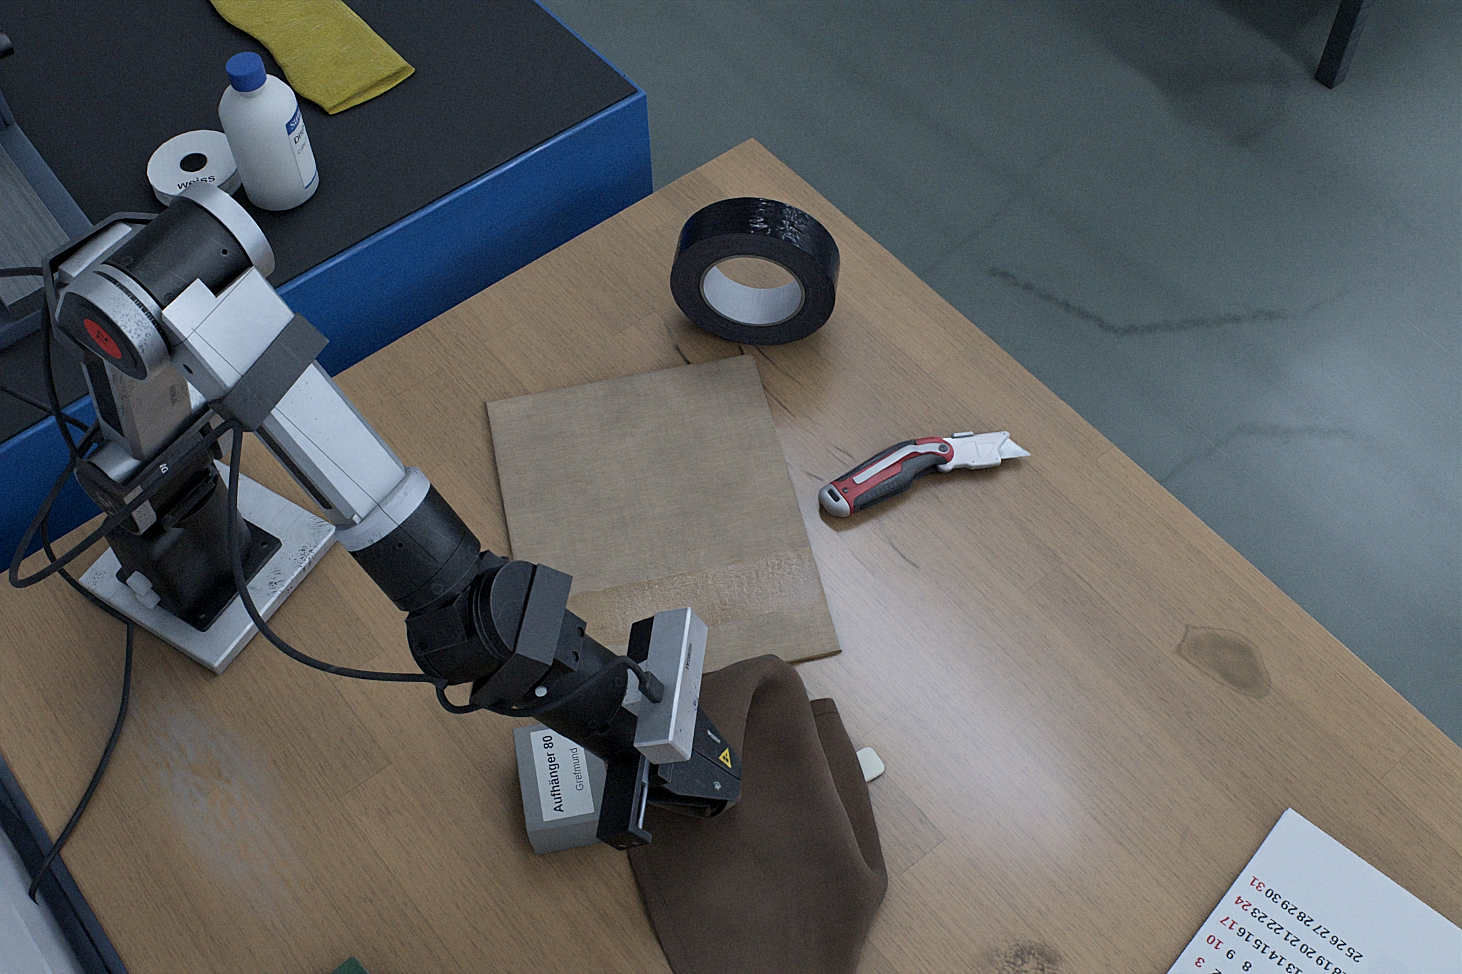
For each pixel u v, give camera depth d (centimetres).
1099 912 101.2
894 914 101.3
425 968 99.4
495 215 135.9
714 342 128.3
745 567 115.6
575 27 280.2
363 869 103.2
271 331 79.4
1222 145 262.4
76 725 109.1
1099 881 102.4
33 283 120.4
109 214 130.0
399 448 122.6
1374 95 269.7
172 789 106.4
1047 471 120.9
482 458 122.0
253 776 107.0
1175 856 103.3
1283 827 103.9
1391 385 233.2
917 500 119.5
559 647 87.6
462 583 85.2
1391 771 106.5
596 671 90.7
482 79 138.8
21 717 109.5
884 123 265.4
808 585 114.8
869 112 267.0
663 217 136.3
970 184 257.1
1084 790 106.0
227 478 119.3
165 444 100.3
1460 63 274.8
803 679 111.0
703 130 264.7
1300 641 112.3
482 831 104.7
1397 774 106.3
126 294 76.1
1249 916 100.4
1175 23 280.3
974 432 123.0
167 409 97.1
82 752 107.9
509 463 121.1
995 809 105.3
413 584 83.8
